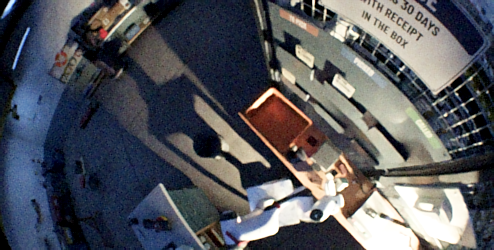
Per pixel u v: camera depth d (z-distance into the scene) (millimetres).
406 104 398
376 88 490
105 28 3063
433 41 201
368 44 1993
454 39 140
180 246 1092
